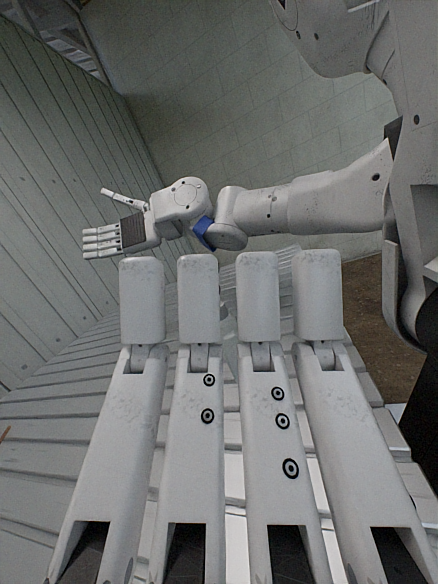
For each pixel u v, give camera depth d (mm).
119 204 1404
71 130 1183
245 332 63
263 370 64
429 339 204
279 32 1489
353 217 234
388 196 208
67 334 869
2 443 380
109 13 1611
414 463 155
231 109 1742
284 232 329
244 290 63
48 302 834
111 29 1652
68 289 924
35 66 1072
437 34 104
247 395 55
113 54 1721
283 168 1867
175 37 1603
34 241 845
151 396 58
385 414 190
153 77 1741
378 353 1070
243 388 57
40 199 914
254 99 1685
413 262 205
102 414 54
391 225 219
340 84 1552
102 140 1416
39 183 921
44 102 1065
